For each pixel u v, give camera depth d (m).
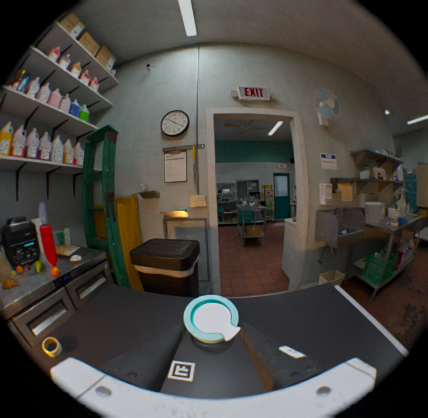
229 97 1.336
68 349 0.136
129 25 0.655
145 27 0.784
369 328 0.204
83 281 0.607
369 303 0.785
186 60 1.306
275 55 1.264
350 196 1.212
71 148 0.917
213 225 1.406
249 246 3.336
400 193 2.420
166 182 1.394
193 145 1.334
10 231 0.241
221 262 2.601
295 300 0.549
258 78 1.306
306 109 1.314
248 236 3.279
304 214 1.376
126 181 1.420
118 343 0.287
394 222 0.819
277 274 2.007
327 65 1.228
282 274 1.981
